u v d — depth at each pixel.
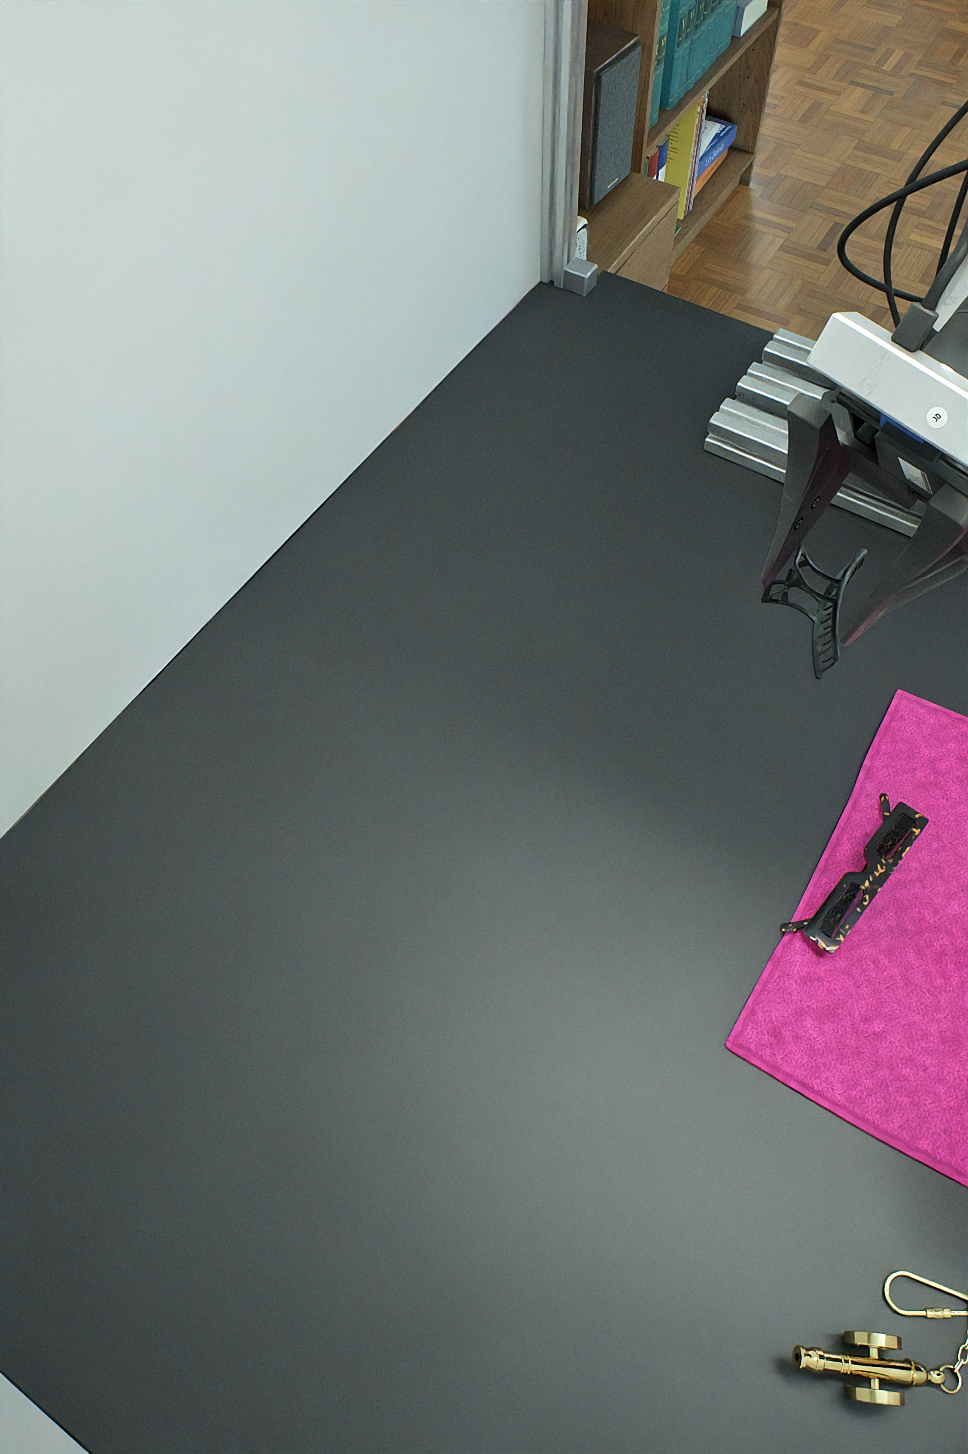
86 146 0.621
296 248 0.825
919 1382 0.625
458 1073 0.743
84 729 0.876
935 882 0.807
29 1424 0.603
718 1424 0.629
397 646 0.940
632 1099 0.731
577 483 1.040
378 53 0.800
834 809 0.846
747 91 2.525
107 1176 0.711
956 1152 0.704
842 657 0.924
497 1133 0.721
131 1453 0.627
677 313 1.179
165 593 0.885
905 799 0.845
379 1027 0.761
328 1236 0.689
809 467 0.535
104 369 0.715
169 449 0.808
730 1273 0.673
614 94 1.685
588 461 1.055
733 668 0.920
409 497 1.034
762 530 1.003
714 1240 0.683
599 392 1.108
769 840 0.833
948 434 0.441
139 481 0.795
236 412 0.856
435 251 0.996
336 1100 0.735
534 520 1.015
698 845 0.832
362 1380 0.645
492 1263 0.679
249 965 0.787
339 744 0.887
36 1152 0.719
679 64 2.062
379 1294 0.670
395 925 0.802
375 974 0.782
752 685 0.910
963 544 0.533
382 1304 0.667
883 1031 0.748
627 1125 0.722
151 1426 0.634
